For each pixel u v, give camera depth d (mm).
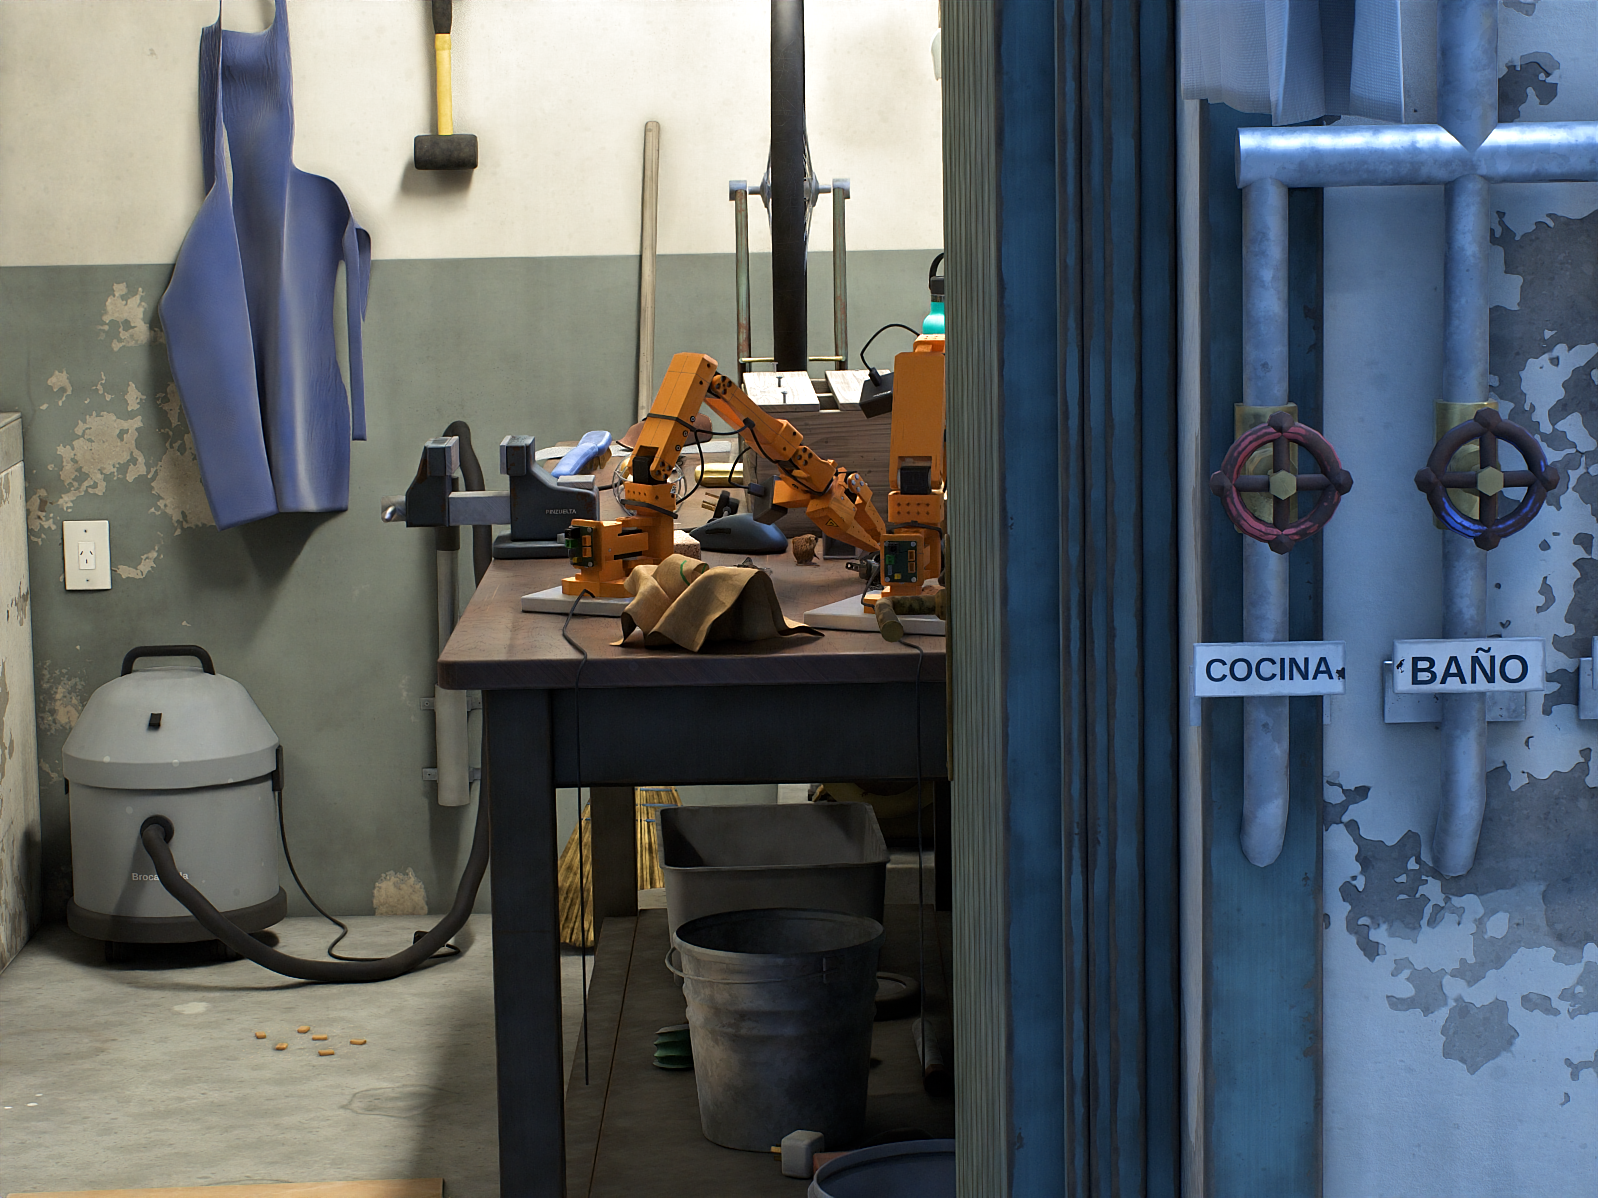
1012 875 2584
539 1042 4104
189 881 6492
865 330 6737
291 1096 5749
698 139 6694
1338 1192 2356
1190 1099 2454
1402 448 2293
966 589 3112
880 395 4381
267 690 6829
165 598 6807
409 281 6728
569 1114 4883
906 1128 4650
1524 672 2255
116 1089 5805
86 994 6370
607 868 5935
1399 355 2286
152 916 6495
